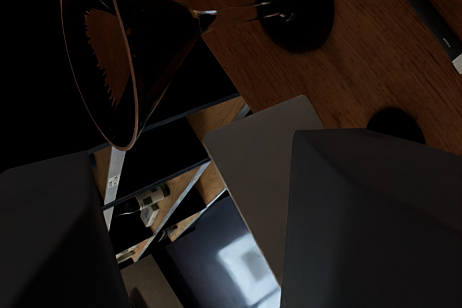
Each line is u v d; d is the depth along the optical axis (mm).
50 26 662
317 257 50
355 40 233
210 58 769
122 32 139
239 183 183
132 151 1038
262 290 2602
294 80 295
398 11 198
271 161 194
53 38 654
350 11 226
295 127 208
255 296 2741
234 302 3143
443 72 191
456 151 203
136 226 1980
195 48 766
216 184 1965
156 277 4322
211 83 743
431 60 194
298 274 63
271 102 329
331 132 56
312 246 53
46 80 615
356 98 253
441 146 211
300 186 59
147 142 1066
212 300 3605
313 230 52
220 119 987
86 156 51
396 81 221
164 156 1068
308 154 53
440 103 201
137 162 1031
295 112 211
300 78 289
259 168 190
